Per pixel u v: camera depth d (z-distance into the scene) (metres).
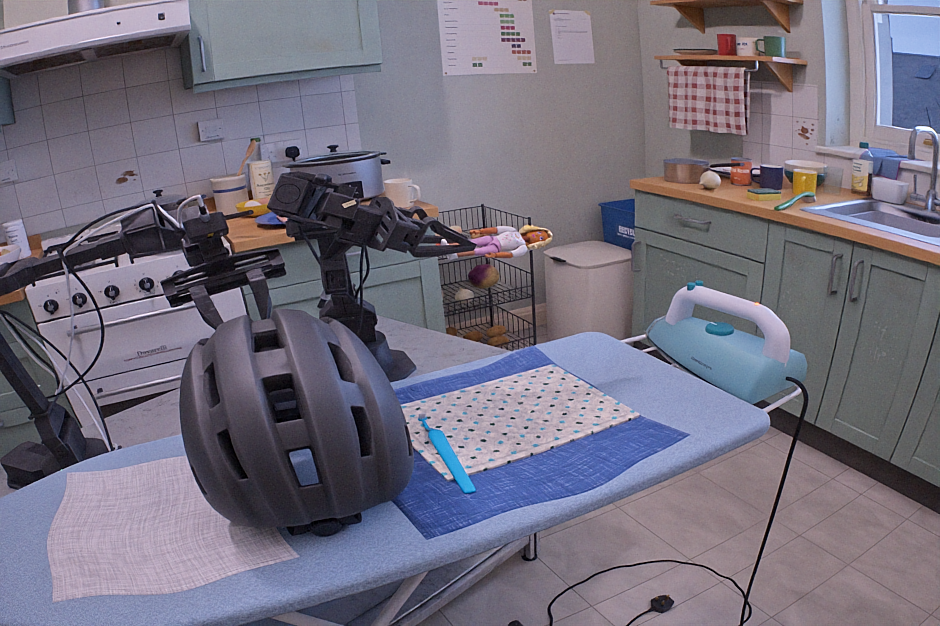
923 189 1.792
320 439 0.519
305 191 0.679
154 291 1.678
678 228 2.145
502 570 1.568
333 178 1.992
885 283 1.501
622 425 0.775
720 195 1.942
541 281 3.018
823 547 1.496
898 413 1.551
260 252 0.769
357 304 1.189
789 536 1.564
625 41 2.664
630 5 2.589
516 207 2.789
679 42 2.499
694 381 0.867
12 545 0.564
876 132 2.048
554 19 2.466
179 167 2.081
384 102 2.326
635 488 0.672
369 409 0.557
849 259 1.577
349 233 0.716
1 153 1.743
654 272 2.344
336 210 0.677
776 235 1.783
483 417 0.808
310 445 0.525
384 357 1.249
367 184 2.059
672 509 1.748
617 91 2.763
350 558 0.574
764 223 1.808
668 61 2.606
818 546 1.504
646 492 1.838
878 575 1.347
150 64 1.865
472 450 0.739
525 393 0.861
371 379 0.575
